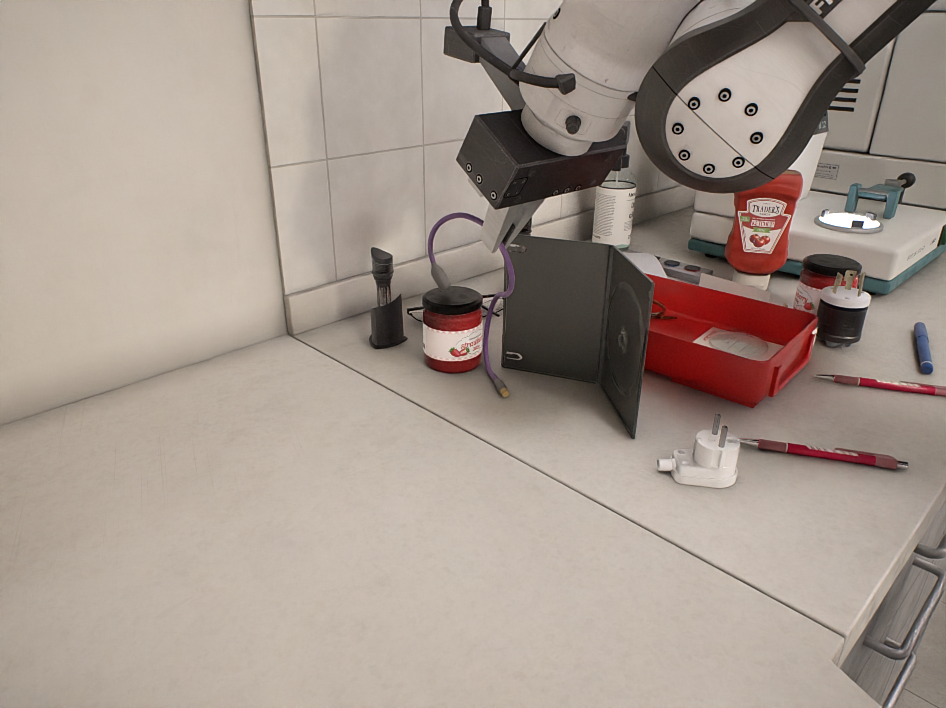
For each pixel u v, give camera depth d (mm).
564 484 573
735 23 365
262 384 727
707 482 564
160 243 709
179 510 538
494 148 531
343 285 870
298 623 437
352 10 771
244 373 750
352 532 515
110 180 657
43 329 656
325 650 418
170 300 735
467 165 560
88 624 436
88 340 688
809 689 394
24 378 658
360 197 857
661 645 422
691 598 457
